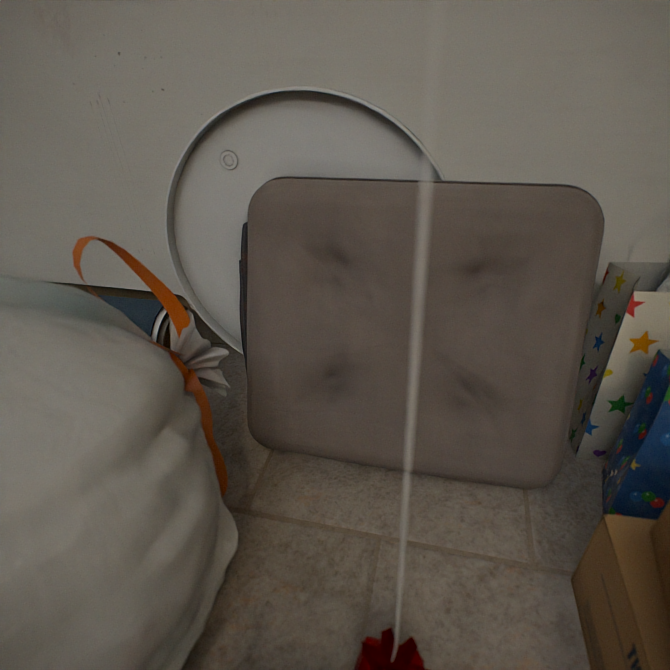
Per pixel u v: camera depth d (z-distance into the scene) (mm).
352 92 579
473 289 530
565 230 482
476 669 435
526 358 518
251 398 615
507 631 460
